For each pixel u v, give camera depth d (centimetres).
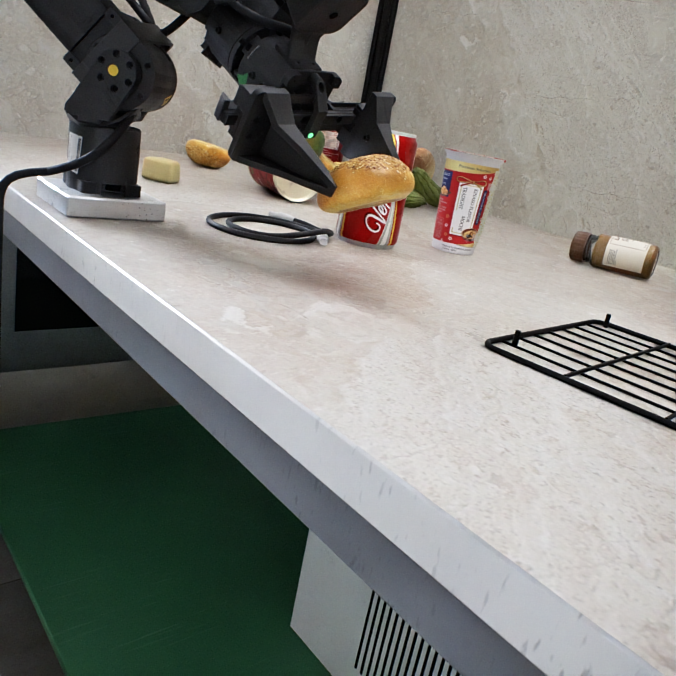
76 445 121.2
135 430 130.3
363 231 68.2
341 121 55.8
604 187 107.5
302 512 31.9
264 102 46.9
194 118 124.3
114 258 46.7
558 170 113.7
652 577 22.0
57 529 98.7
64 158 89.7
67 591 87.5
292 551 104.1
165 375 42.6
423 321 46.3
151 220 60.9
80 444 121.8
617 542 23.7
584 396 37.8
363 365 35.8
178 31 116.8
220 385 35.2
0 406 138.8
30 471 111.1
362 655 77.6
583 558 22.3
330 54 137.3
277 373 32.5
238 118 48.0
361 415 29.7
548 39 113.5
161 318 40.2
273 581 96.8
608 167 106.8
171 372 41.9
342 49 138.7
